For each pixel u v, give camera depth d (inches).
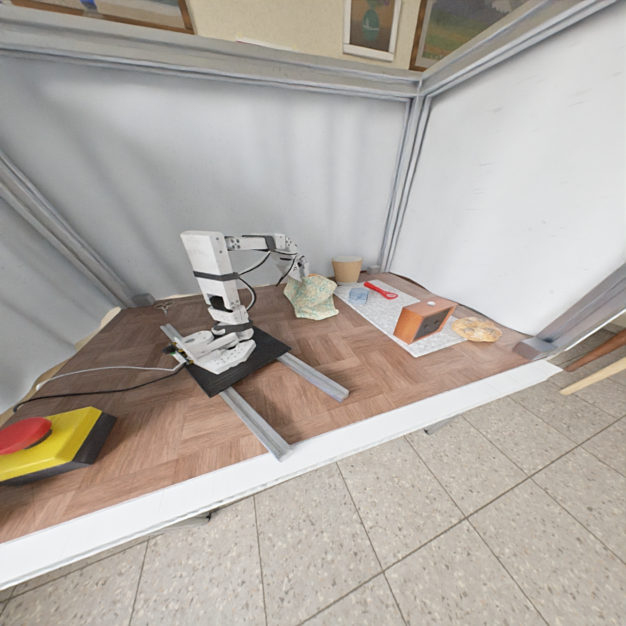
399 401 11.67
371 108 18.88
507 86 13.77
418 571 20.38
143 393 12.58
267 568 20.77
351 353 15.36
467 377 13.08
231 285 11.47
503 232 16.53
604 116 10.74
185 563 21.18
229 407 11.59
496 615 18.15
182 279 24.23
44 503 8.05
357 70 15.45
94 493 8.29
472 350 15.33
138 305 22.98
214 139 17.08
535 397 37.37
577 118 11.63
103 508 7.87
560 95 11.92
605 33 10.14
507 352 15.05
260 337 16.00
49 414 11.47
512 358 14.49
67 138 14.85
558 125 12.34
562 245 13.34
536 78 12.45
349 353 15.36
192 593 19.55
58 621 18.40
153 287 23.64
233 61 13.45
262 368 14.21
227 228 22.02
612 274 10.76
